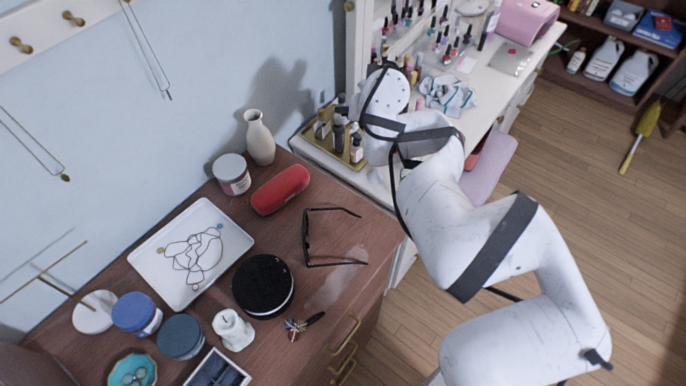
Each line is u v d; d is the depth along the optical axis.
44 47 0.565
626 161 2.098
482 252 0.411
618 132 2.246
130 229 0.902
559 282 0.409
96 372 0.766
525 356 0.396
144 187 0.871
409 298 1.718
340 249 0.908
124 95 0.719
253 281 0.778
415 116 0.631
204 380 0.751
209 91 0.878
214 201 0.982
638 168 2.104
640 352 1.593
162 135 0.836
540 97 2.407
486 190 1.497
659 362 1.572
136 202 0.875
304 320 0.819
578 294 0.398
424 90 1.340
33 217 0.700
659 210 1.960
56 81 0.616
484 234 0.416
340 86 1.339
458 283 0.421
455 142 0.566
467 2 1.601
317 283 0.863
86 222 0.796
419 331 1.641
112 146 0.754
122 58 0.681
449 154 0.545
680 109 2.344
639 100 2.269
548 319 0.406
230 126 0.995
